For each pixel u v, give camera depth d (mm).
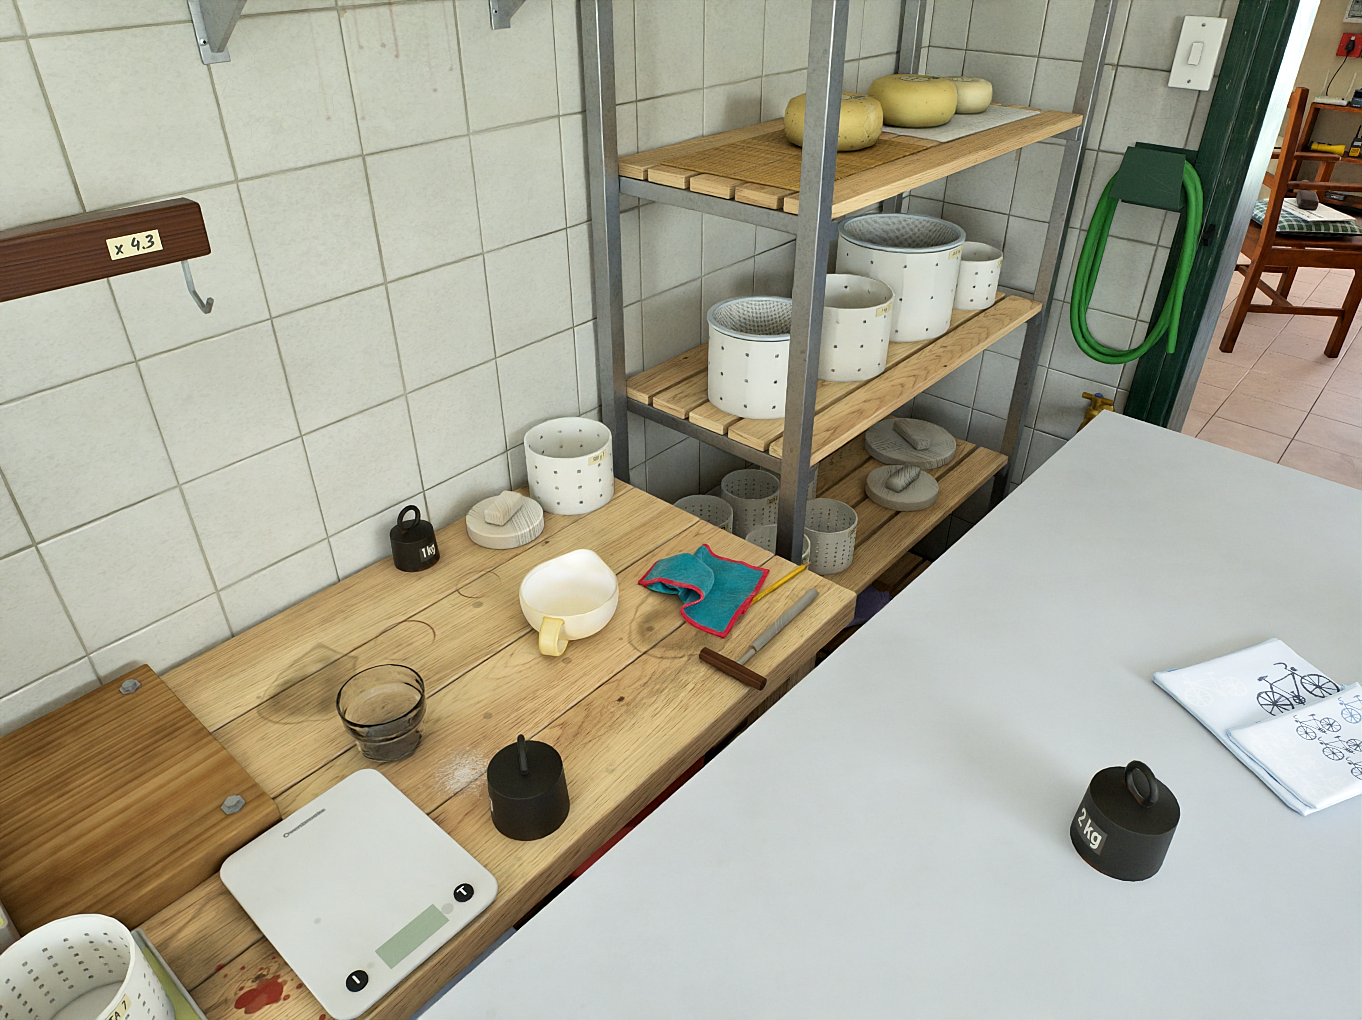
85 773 903
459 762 963
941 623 1050
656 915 746
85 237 695
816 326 1162
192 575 1073
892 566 2243
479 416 1322
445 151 1121
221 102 907
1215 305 1829
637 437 1620
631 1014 678
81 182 841
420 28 1037
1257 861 783
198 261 948
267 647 1113
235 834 849
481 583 1217
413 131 1079
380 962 759
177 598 1069
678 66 1364
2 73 765
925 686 965
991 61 1806
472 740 989
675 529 1322
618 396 1474
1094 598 1086
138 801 875
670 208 1466
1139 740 900
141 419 963
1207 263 1699
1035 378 2028
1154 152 1586
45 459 905
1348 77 5222
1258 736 881
